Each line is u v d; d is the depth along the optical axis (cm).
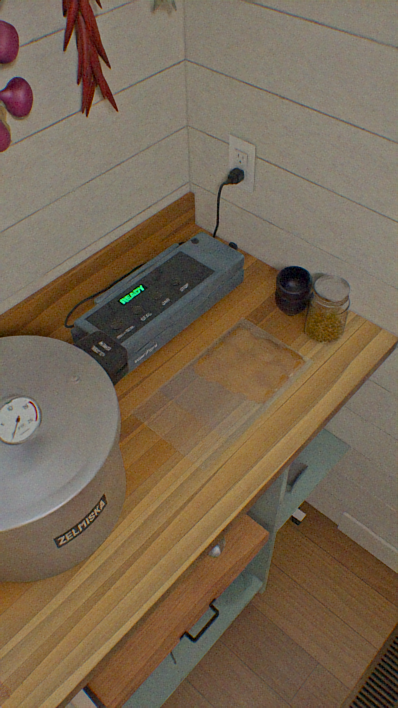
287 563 185.7
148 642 127.1
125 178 126.2
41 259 120.0
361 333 126.4
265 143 119.8
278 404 114.9
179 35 116.6
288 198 124.4
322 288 116.8
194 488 103.7
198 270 127.0
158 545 97.2
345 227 118.3
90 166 117.0
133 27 107.3
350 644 170.0
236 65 113.2
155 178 133.4
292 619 174.8
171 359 122.6
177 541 97.6
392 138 99.8
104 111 112.5
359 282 124.5
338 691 162.2
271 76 109.2
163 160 132.3
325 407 114.3
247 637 171.8
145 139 124.6
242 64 112.1
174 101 125.2
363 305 127.6
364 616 174.9
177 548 96.8
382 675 164.4
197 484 104.2
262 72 110.1
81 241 126.0
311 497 195.0
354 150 106.4
